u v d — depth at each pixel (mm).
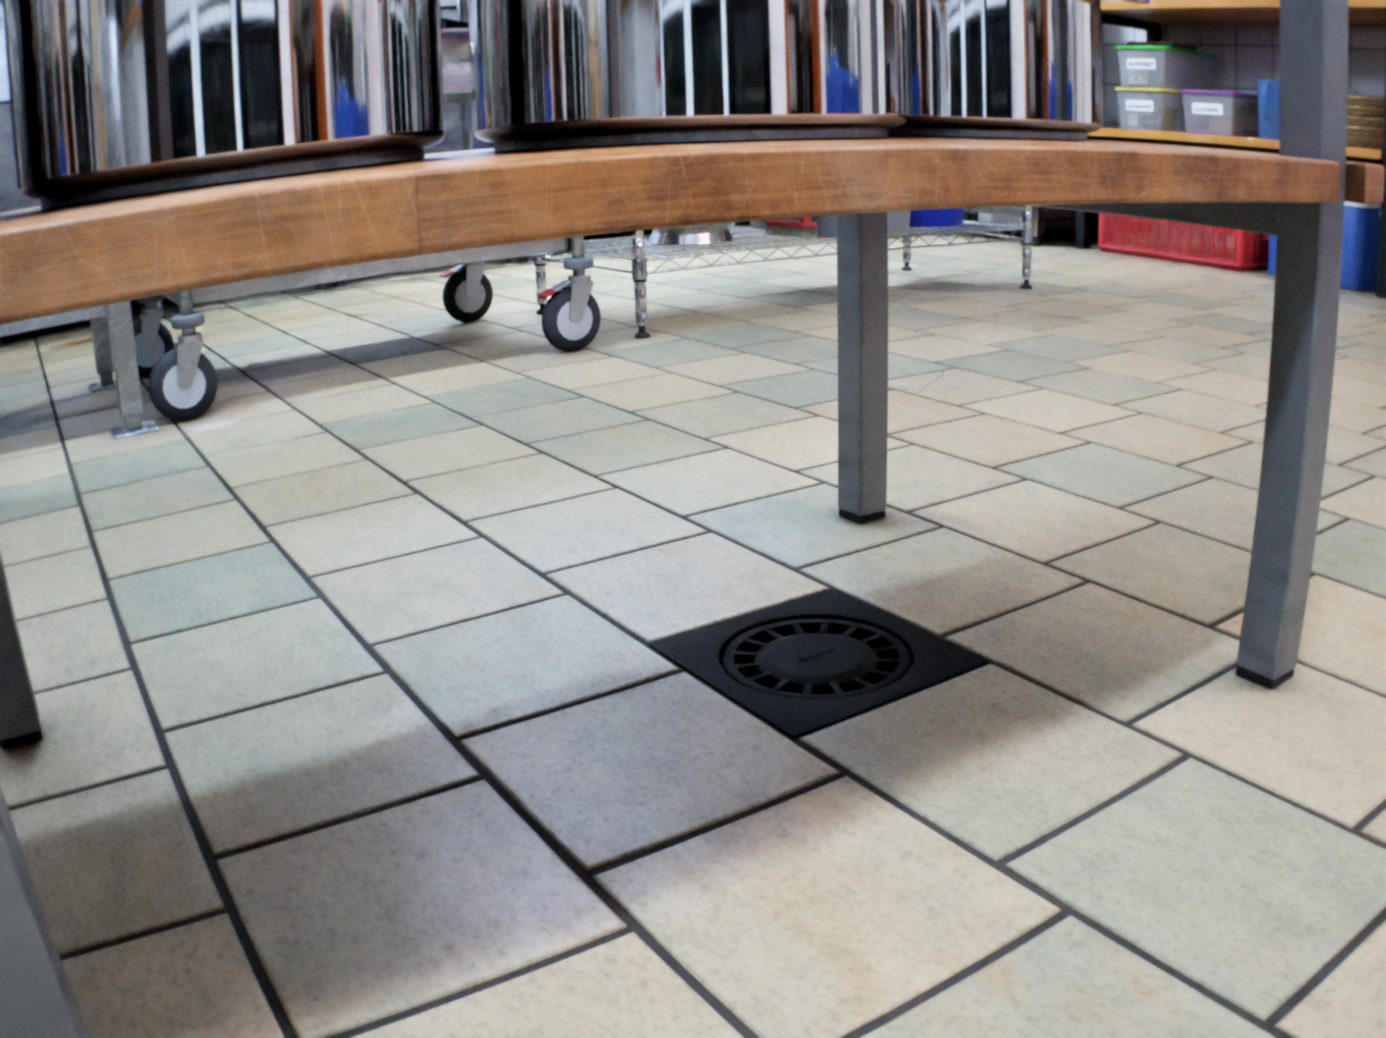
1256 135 3529
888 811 757
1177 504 1324
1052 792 766
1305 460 817
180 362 1864
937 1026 563
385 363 2288
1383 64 3270
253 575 1197
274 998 588
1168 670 926
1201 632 992
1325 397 814
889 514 1319
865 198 502
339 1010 579
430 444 1674
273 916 655
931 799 768
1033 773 791
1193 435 1612
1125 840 706
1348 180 768
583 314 2277
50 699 921
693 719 886
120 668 982
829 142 553
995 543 1223
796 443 1611
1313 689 876
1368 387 1922
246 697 931
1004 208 4133
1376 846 667
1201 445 1562
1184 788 757
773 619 1062
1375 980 550
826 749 837
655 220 448
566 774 815
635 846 730
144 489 1524
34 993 392
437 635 1043
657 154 441
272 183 403
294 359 2399
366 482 1506
